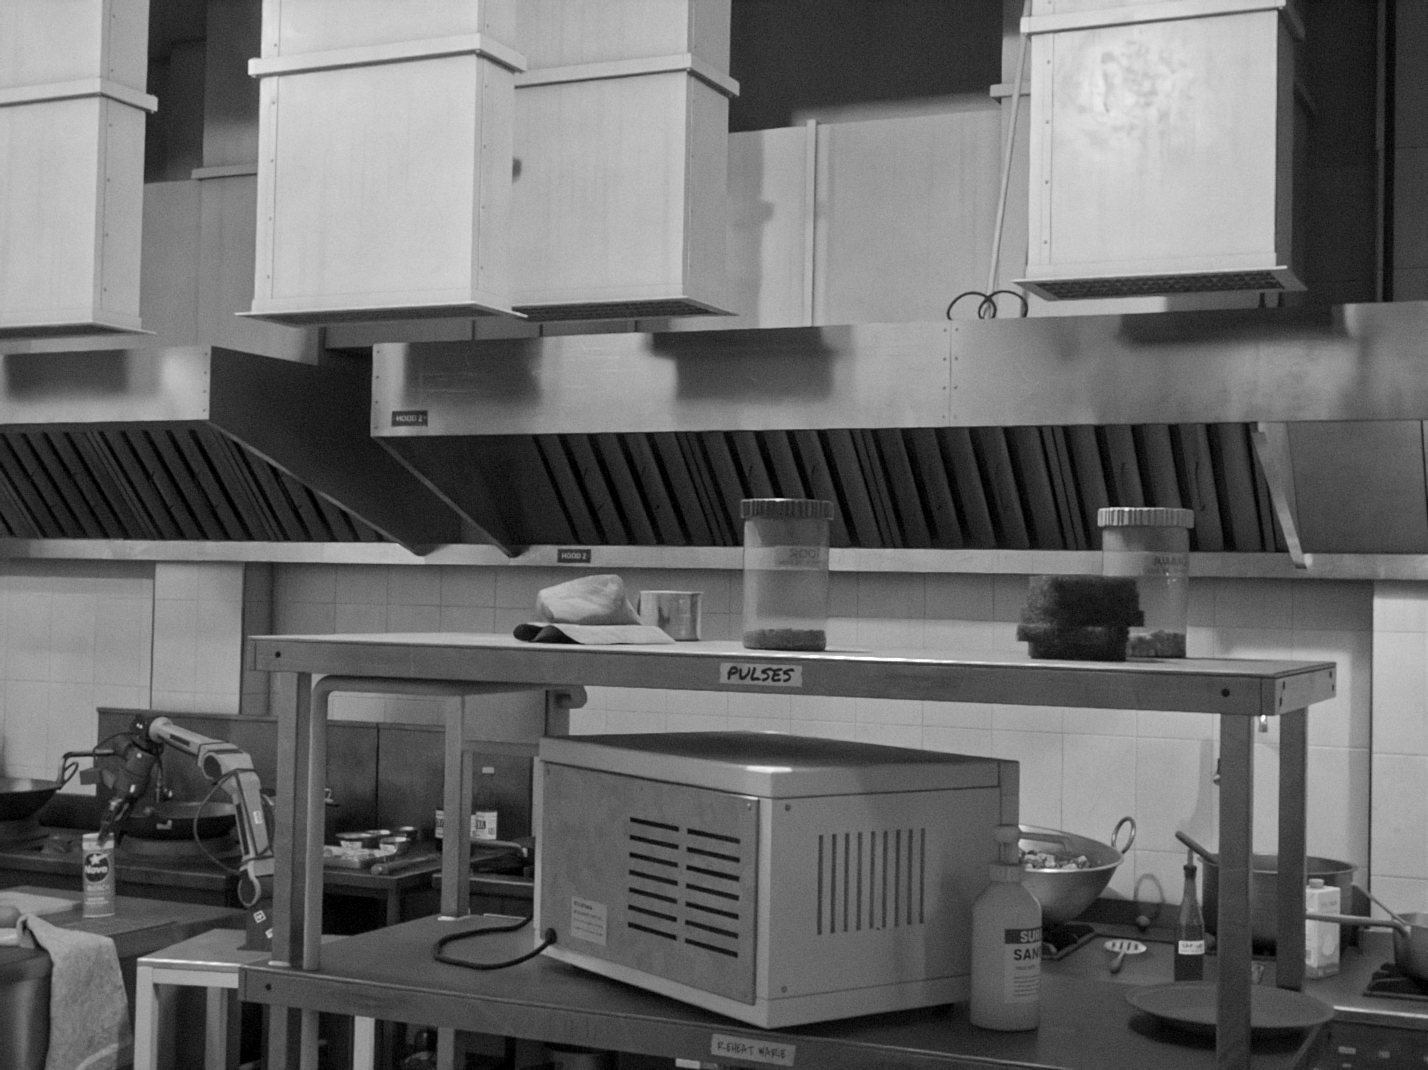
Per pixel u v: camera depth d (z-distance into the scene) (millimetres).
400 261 3850
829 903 1960
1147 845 5157
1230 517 4876
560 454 5459
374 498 5657
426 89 3840
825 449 5169
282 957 2245
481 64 3812
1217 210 3707
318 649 2209
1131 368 4288
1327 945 4448
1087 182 3815
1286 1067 1854
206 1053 4243
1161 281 3838
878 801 1999
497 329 5500
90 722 6683
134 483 6181
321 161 3940
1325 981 4398
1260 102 3681
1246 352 4185
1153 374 4267
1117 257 3784
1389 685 4775
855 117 5585
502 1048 5954
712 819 1995
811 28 5654
